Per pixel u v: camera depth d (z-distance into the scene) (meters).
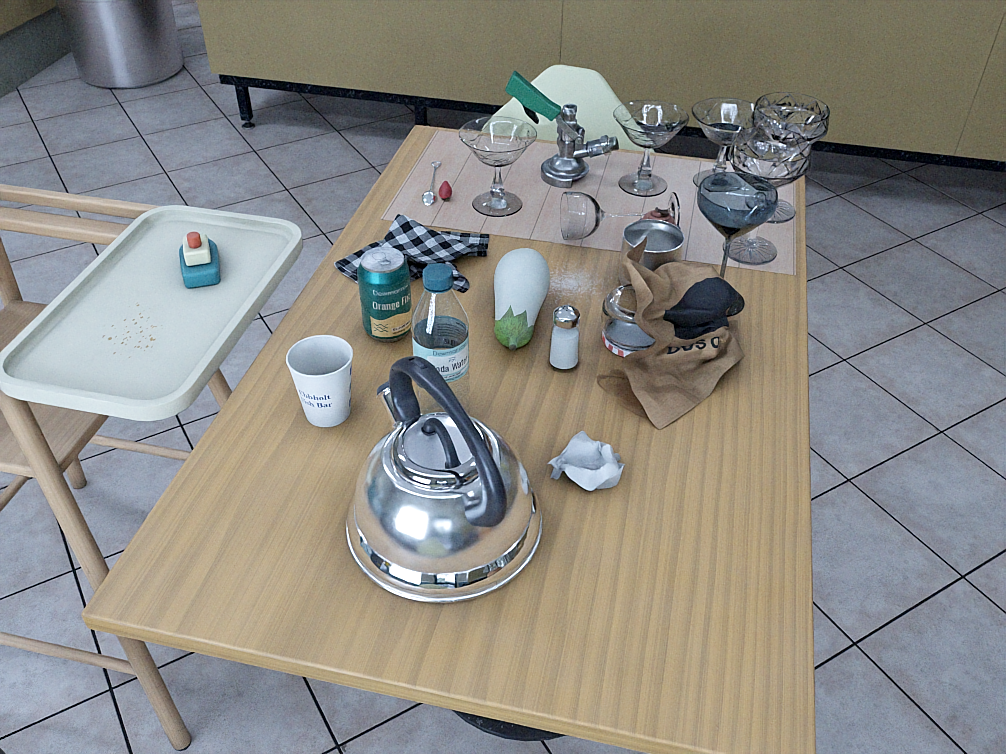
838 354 2.407
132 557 0.968
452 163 1.612
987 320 2.522
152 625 0.906
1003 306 2.571
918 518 1.991
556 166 1.550
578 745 1.599
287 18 2.979
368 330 1.229
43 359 1.183
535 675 0.870
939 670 1.716
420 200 1.517
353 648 0.889
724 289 1.177
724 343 1.211
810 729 0.832
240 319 1.225
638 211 1.498
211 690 1.670
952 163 2.836
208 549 0.977
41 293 2.570
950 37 2.571
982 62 2.593
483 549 0.912
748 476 1.064
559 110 1.501
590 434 1.113
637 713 0.842
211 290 1.299
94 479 2.051
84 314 1.254
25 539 1.923
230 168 3.112
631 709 0.845
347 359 1.109
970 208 2.970
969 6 2.512
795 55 2.695
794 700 0.853
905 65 2.644
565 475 1.062
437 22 2.875
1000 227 2.883
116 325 1.237
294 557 0.970
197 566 0.960
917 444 2.162
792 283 1.353
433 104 3.104
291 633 0.901
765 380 1.190
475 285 1.341
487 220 1.473
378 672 0.870
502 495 0.834
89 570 1.355
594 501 1.033
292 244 1.361
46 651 1.515
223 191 2.998
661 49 2.772
